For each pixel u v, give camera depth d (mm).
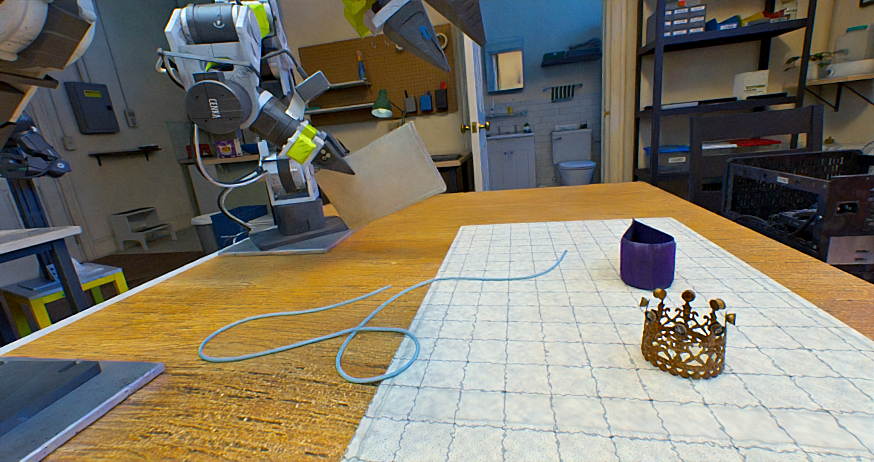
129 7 4274
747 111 2395
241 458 221
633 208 683
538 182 4615
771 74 2319
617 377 252
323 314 393
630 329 305
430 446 213
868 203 519
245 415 256
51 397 276
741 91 2250
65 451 240
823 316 296
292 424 243
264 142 634
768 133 1311
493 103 4383
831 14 2188
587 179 3890
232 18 416
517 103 4420
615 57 2447
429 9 2596
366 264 532
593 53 3933
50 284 1583
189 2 4863
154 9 4581
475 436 216
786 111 1292
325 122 2935
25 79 211
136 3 4358
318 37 2792
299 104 484
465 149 2787
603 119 2607
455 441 214
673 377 247
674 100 2457
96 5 3927
